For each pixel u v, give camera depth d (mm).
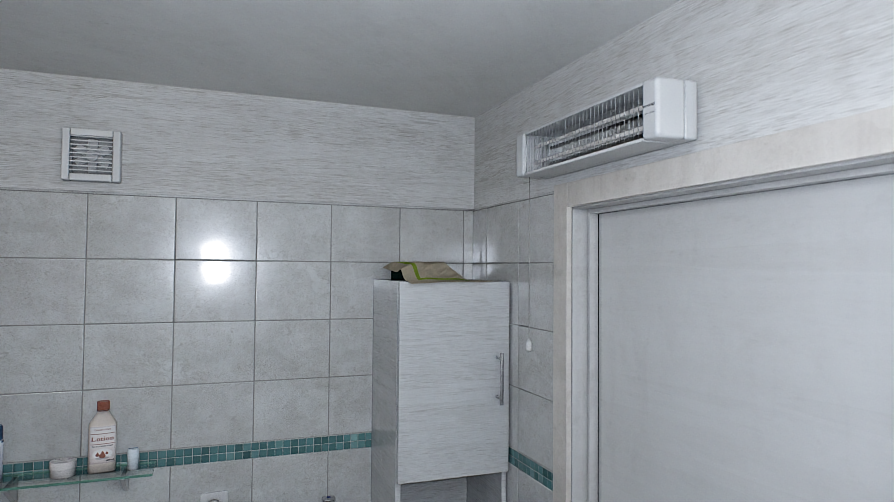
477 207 2358
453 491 2304
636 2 1356
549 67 1798
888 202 998
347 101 2186
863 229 1036
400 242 2271
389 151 2274
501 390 1988
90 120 1933
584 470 1723
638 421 1569
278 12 1427
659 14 1408
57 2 1384
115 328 1934
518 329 2008
